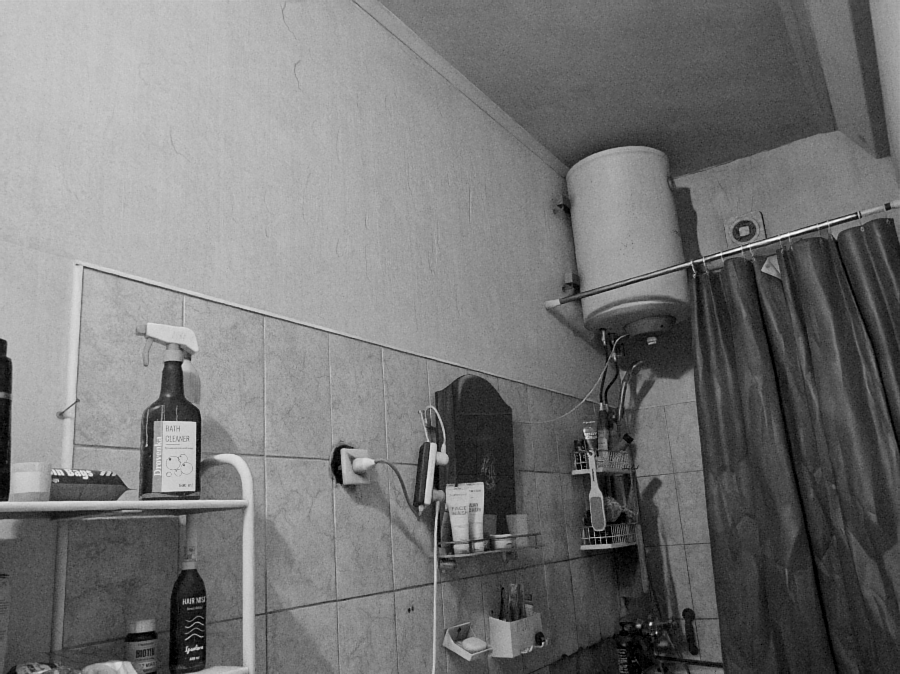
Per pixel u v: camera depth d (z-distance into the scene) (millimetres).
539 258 2970
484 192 2663
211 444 1418
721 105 2943
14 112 1224
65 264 1248
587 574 2744
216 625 1348
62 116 1297
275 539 1506
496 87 2711
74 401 1201
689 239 3452
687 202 3488
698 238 3430
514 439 2466
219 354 1478
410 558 1868
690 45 2550
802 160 3242
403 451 1932
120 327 1302
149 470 1138
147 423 1157
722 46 2569
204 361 1443
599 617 2759
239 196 1624
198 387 1298
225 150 1615
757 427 2401
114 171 1365
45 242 1226
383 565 1775
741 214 3343
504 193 2808
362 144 2067
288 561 1524
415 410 2014
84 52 1361
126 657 1128
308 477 1620
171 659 1138
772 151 3318
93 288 1272
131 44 1456
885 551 2120
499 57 2539
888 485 2167
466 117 2659
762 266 2519
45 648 1101
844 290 2378
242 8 1754
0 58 1222
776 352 2450
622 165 3031
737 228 3354
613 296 2933
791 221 3222
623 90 2789
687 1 2330
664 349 3425
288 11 1901
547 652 2371
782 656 2255
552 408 2770
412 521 1905
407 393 1998
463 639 1975
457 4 2268
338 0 2107
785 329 2438
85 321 1248
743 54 2623
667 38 2504
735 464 2455
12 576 1082
